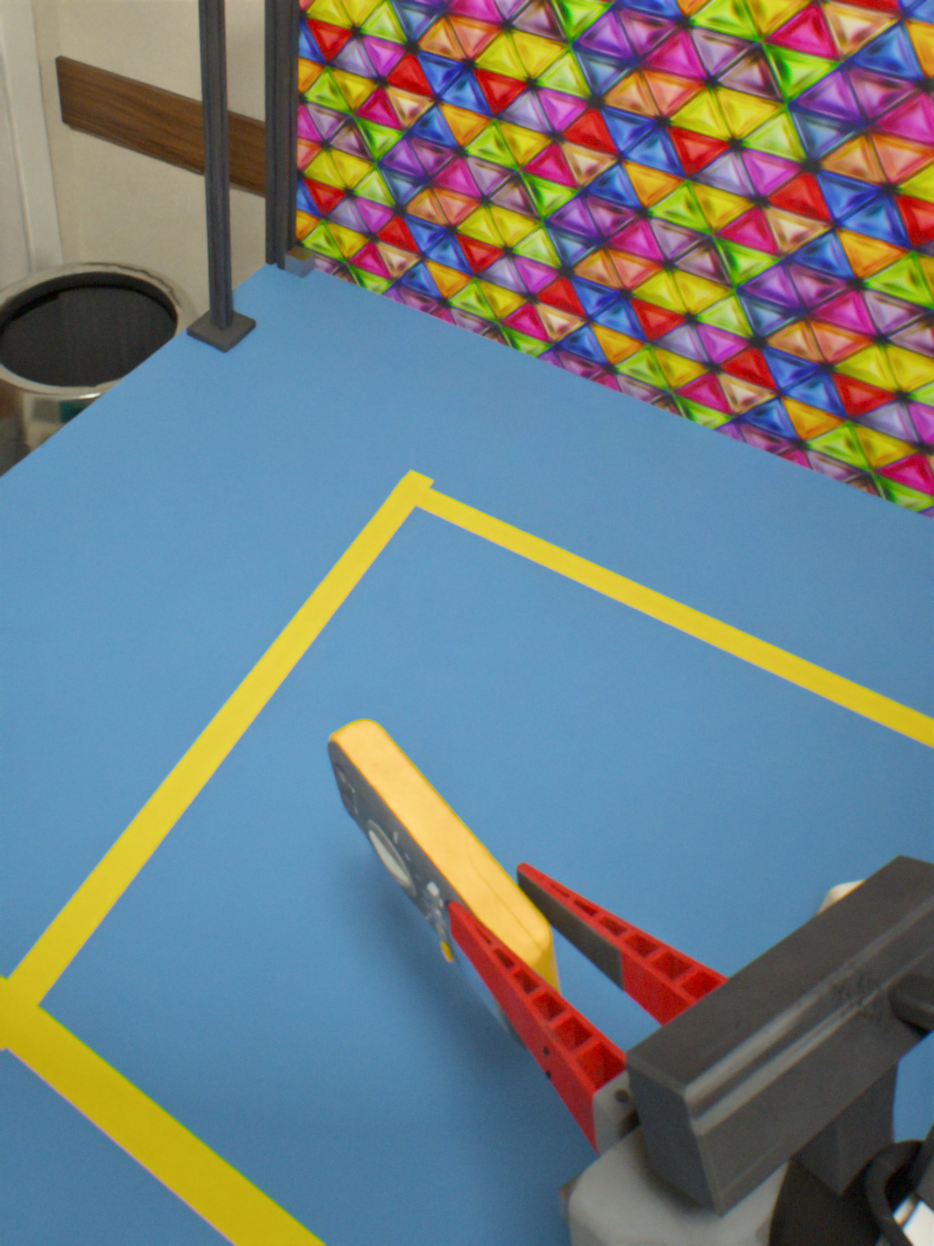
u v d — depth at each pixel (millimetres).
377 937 791
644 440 1226
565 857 844
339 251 1425
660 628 1021
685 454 1211
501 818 867
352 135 1327
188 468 1155
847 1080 303
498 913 458
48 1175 671
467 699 951
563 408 1262
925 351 1074
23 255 1889
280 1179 675
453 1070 727
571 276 1253
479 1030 746
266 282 1430
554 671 978
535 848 849
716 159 1098
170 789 872
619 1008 762
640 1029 752
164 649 976
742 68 1043
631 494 1158
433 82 1232
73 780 874
